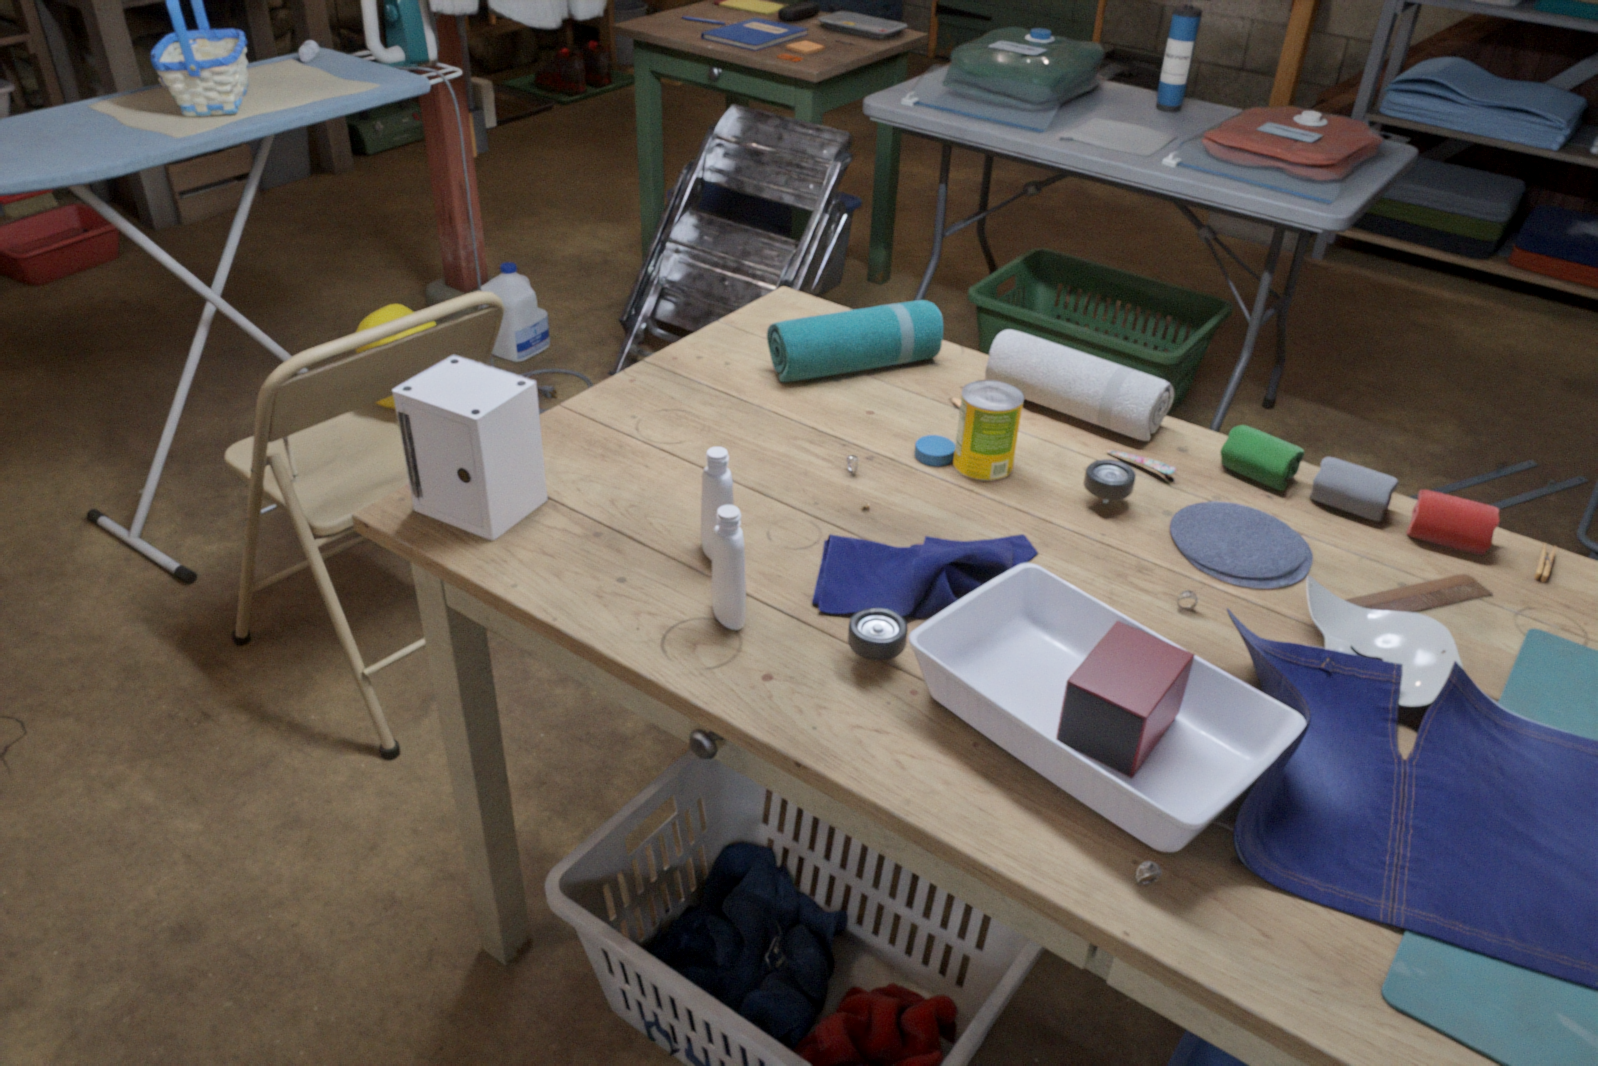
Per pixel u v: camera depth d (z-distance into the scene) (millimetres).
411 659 2488
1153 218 4595
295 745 2287
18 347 3486
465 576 1372
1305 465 1624
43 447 3073
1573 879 1071
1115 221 4557
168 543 2772
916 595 1326
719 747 1303
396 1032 1826
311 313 3721
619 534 1446
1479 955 1008
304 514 2134
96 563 2705
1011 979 1609
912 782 1145
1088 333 3161
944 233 3410
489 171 4753
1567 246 3897
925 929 1868
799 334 1711
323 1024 1833
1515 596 1409
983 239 3615
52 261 3801
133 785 2195
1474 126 3890
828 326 1728
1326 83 5275
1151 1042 1856
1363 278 4211
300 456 2282
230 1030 1820
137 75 3946
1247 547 1455
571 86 5512
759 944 1877
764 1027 1790
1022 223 4509
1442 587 1411
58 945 1926
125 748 2266
